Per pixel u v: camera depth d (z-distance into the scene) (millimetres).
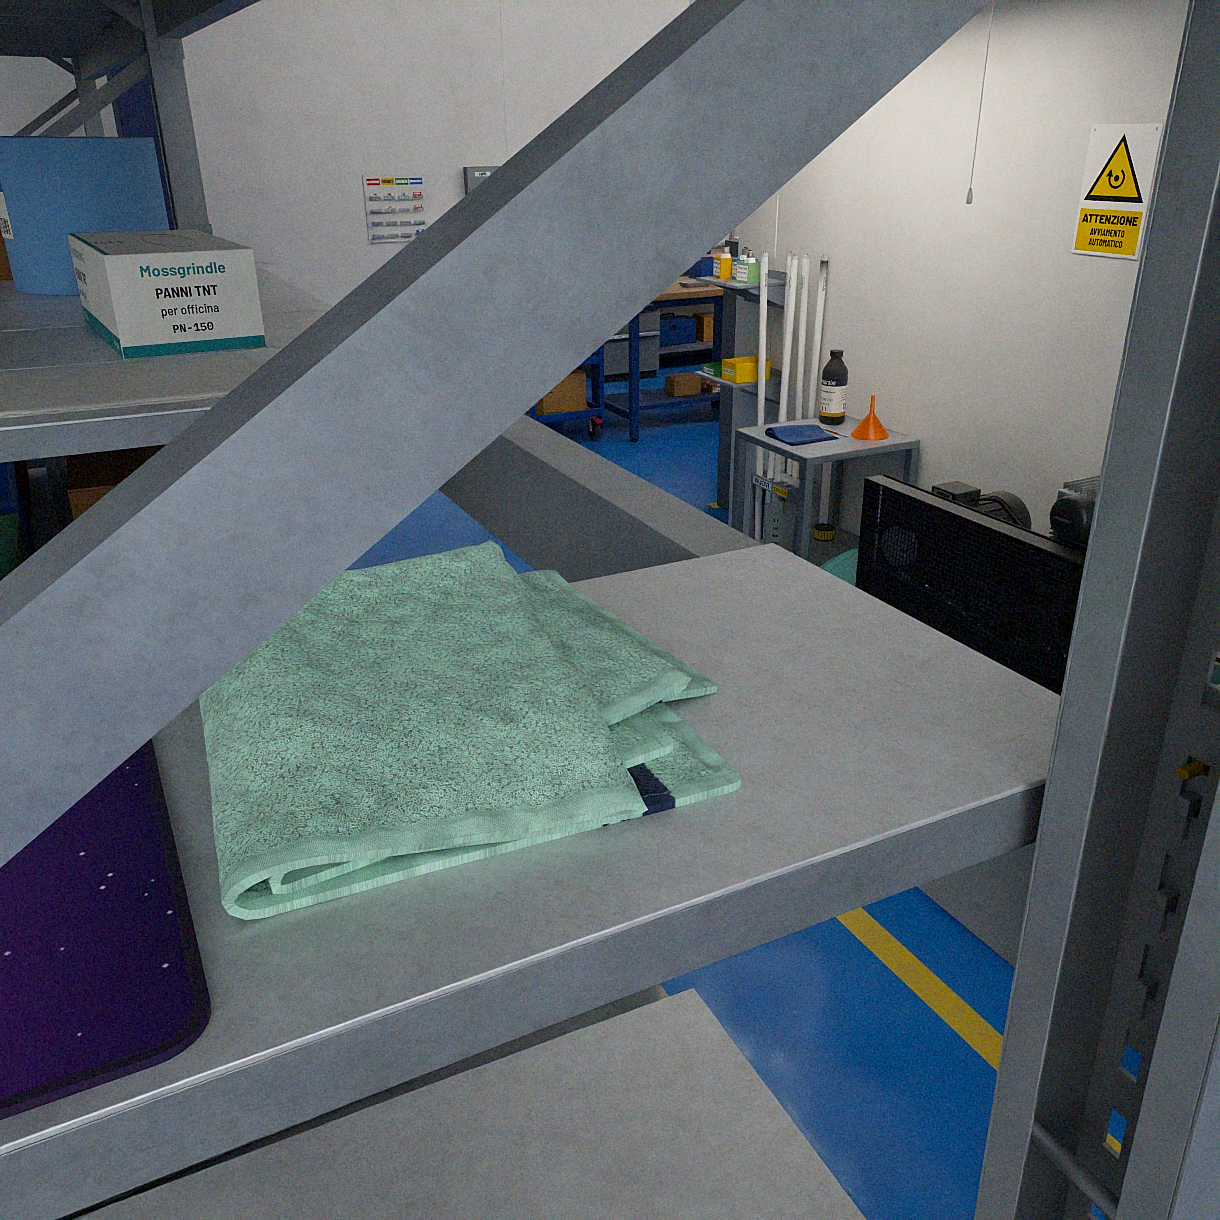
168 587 203
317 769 423
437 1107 881
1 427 1030
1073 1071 542
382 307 203
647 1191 811
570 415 6791
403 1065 360
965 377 3260
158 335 1340
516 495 1006
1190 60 340
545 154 215
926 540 2818
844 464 3850
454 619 544
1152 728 468
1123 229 2704
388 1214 796
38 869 409
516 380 219
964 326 3227
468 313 210
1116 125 2671
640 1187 814
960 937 2665
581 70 8251
